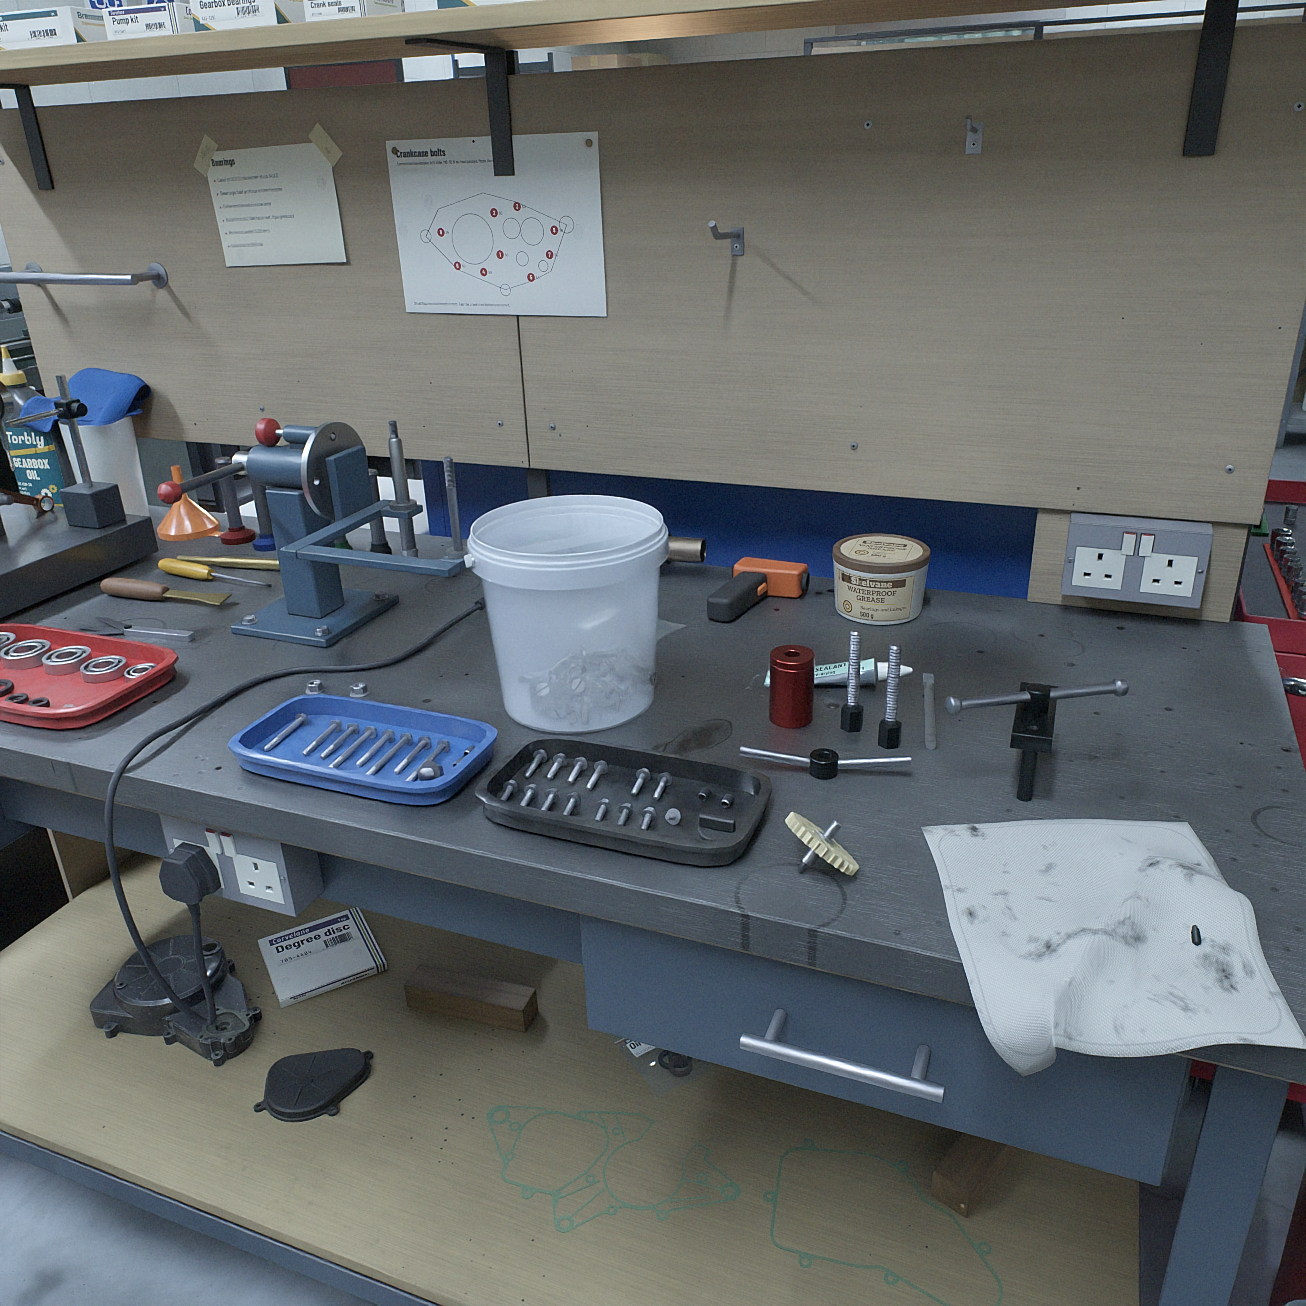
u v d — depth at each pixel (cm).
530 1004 163.6
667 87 123.5
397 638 128.4
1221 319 112.1
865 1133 144.4
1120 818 89.7
